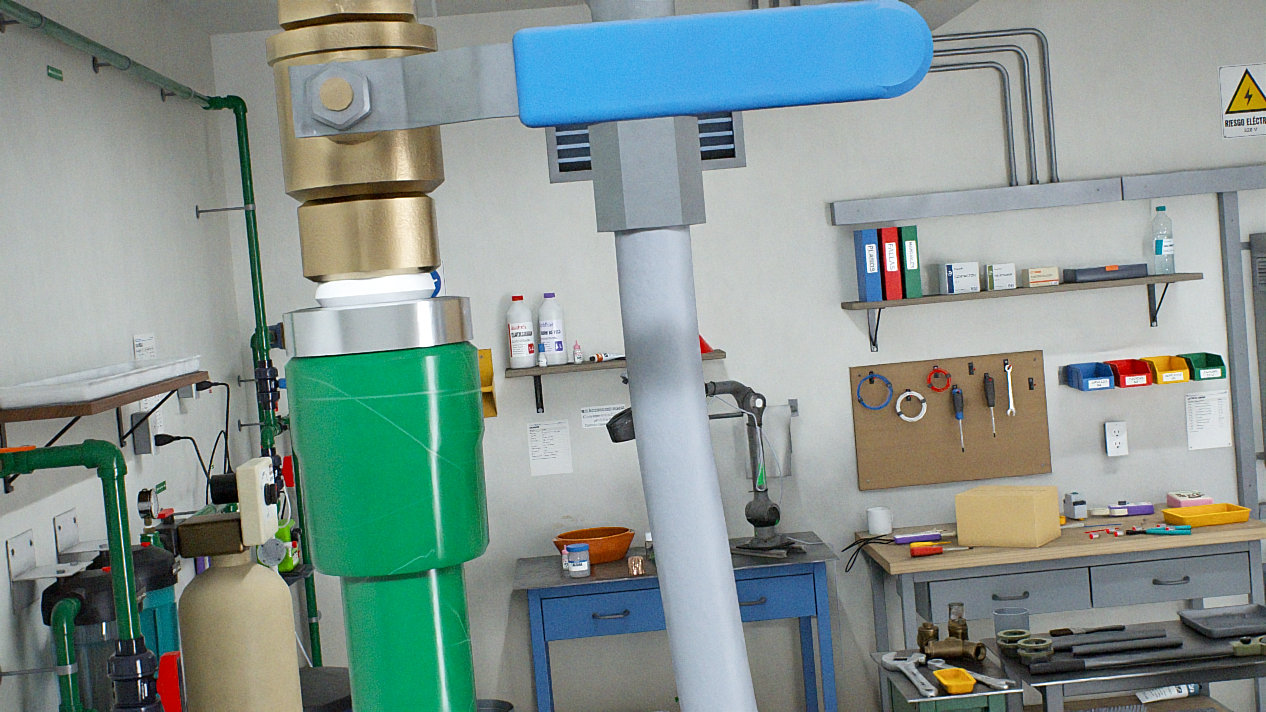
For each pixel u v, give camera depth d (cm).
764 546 536.7
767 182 571.5
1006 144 574.5
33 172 356.2
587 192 569.0
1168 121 576.6
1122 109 575.7
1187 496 562.0
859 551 578.9
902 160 573.2
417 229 33.1
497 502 572.6
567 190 568.6
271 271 565.5
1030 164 571.9
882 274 557.9
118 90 433.6
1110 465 581.4
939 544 540.4
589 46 30.4
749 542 541.3
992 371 576.2
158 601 352.2
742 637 48.1
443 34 564.3
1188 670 365.9
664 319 47.3
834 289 574.2
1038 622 582.9
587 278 570.3
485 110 30.5
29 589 328.4
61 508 354.9
